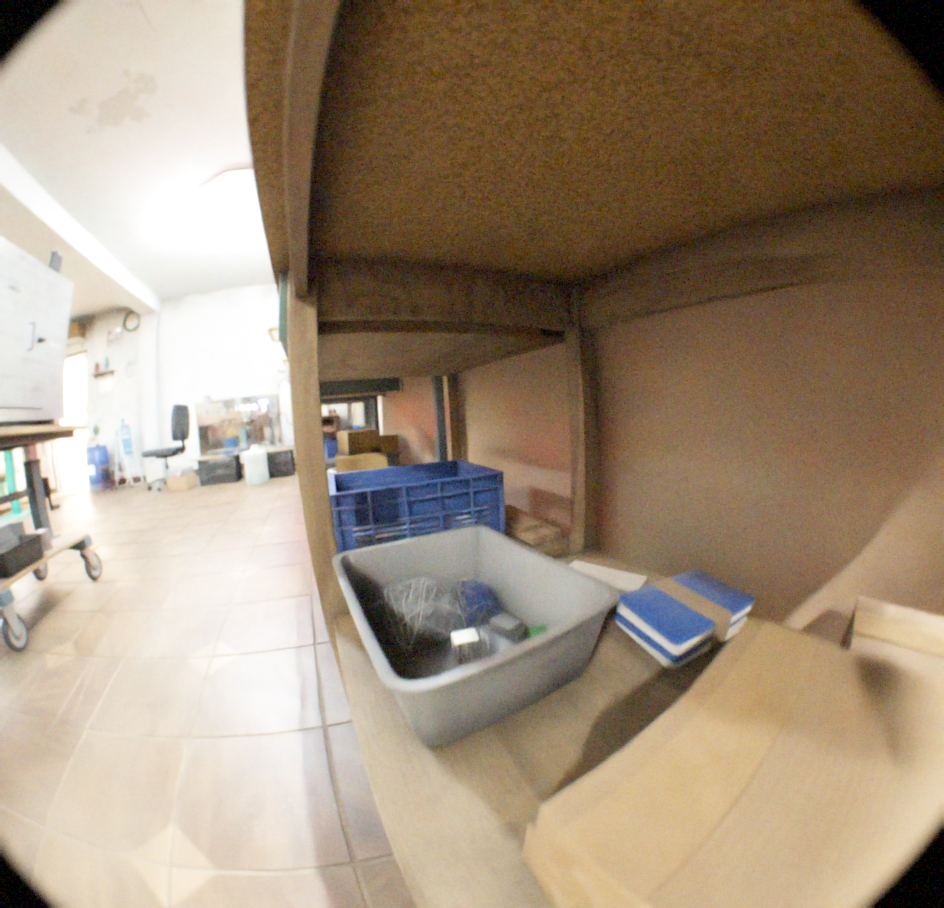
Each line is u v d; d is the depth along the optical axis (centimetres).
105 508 210.8
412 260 49.8
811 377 29.4
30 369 54.0
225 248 280.8
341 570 42.5
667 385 53.2
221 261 305.7
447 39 11.2
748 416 39.7
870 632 14.0
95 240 159.1
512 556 49.0
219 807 26.0
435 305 53.0
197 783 28.8
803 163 13.8
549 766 22.2
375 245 43.1
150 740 33.1
